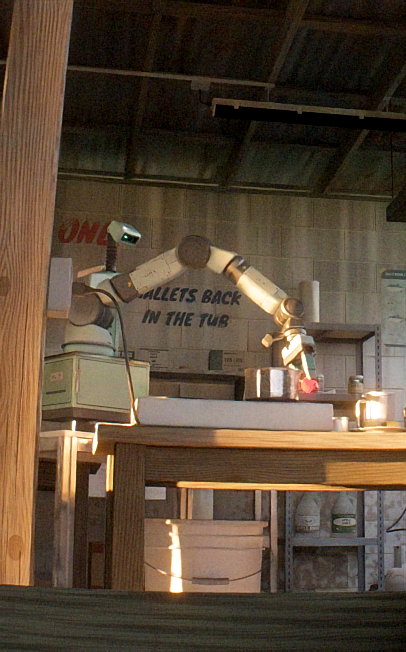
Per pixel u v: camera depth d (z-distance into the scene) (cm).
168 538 241.8
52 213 243.0
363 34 563.2
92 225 664.9
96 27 553.6
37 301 233.8
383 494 594.9
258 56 582.4
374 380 666.0
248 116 562.8
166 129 663.1
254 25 552.8
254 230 687.2
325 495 631.2
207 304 662.0
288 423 250.2
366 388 663.2
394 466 249.8
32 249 238.1
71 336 310.7
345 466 247.4
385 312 684.9
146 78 562.0
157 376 632.4
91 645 48.9
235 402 249.5
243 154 653.1
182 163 714.0
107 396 303.1
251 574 240.9
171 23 551.9
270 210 694.9
